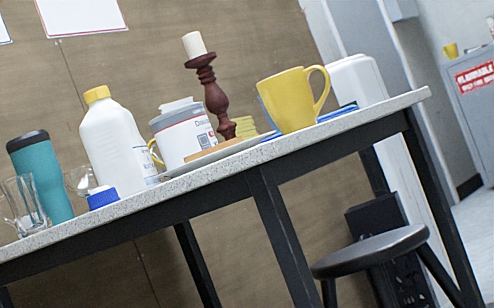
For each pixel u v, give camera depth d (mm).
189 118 1761
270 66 2913
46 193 1729
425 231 2145
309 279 1377
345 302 2828
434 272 2183
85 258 2062
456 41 6672
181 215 1468
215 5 2781
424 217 3279
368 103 3211
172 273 2266
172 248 2295
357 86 3203
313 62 3137
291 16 3120
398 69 6229
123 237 1540
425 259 2185
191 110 1765
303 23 3169
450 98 6782
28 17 2157
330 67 3301
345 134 1624
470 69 6196
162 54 2506
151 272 2211
